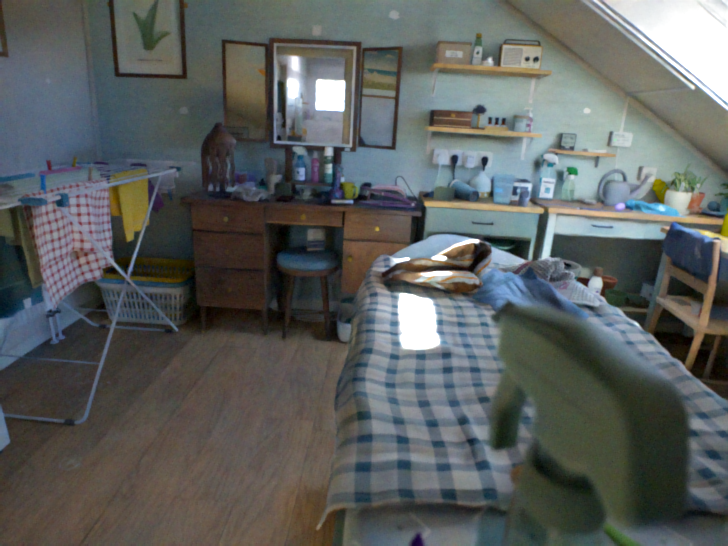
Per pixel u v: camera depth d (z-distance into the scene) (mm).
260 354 2382
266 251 2417
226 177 2308
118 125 2666
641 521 132
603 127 2551
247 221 2336
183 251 2893
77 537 1287
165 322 2625
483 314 728
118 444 1672
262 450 1693
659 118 2520
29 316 2134
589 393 146
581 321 172
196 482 1523
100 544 1272
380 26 2444
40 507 1375
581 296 801
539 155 2615
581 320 173
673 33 1861
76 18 2438
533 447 181
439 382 537
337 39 2474
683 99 2114
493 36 2434
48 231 1579
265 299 2472
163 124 2654
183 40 2490
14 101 2064
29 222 1509
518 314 183
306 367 2282
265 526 1373
